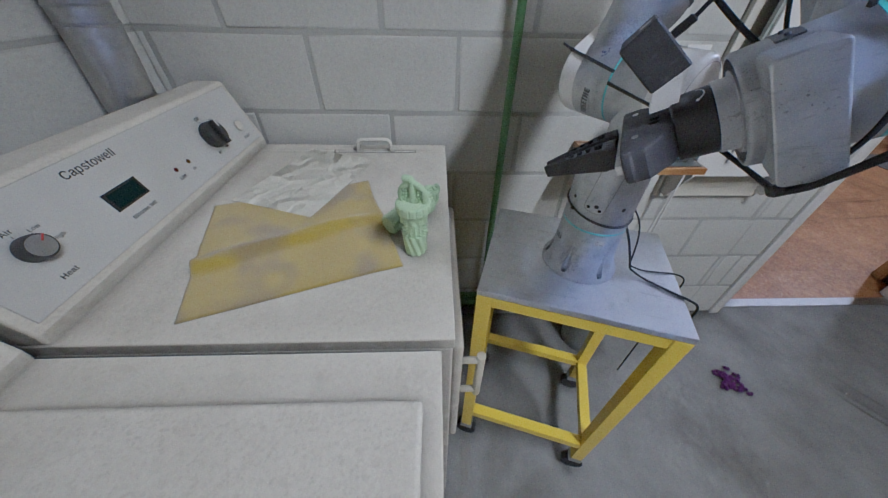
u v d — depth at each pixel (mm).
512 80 823
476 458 1090
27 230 414
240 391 368
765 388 1304
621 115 465
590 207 563
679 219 1216
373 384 378
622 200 534
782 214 1214
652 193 1124
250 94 875
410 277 517
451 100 901
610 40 469
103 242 486
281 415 329
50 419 322
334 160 853
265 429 318
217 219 630
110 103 662
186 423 321
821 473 1077
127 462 295
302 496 277
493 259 704
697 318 1576
